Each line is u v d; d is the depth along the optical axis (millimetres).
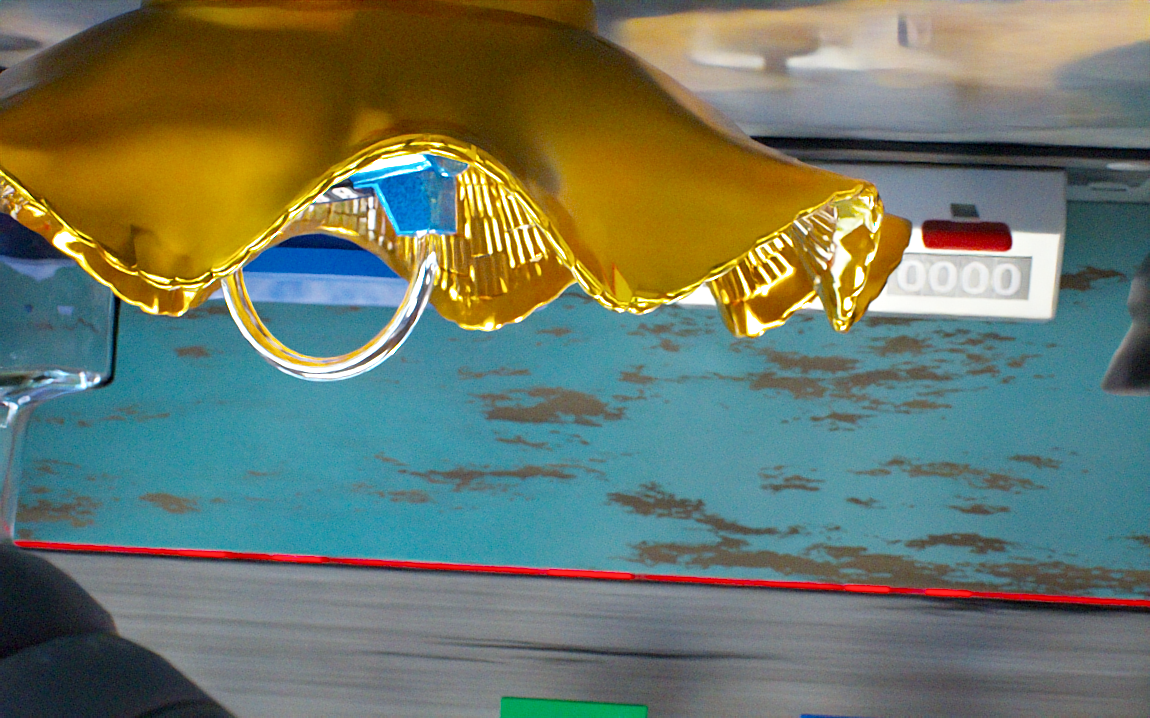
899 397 907
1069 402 900
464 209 569
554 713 853
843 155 733
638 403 918
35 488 945
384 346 484
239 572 935
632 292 408
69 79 421
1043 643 900
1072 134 686
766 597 912
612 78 439
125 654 145
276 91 410
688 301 773
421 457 928
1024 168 739
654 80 452
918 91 607
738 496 913
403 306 482
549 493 922
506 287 579
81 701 139
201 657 936
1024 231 739
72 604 150
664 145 426
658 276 411
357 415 931
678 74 595
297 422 933
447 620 926
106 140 404
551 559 921
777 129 707
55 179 395
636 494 918
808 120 680
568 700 853
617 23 517
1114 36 504
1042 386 901
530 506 922
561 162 411
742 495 913
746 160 427
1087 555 898
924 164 743
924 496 905
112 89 414
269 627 933
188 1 451
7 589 147
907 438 906
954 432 904
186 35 430
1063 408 900
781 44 537
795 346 912
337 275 698
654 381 918
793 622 910
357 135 387
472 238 573
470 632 924
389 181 481
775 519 912
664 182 420
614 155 420
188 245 395
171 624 938
